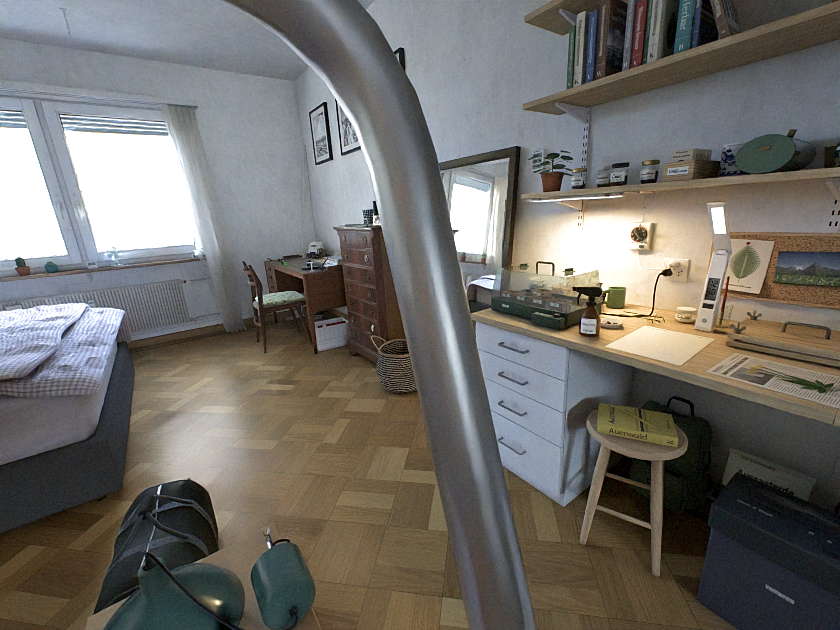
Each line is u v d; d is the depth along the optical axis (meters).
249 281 3.455
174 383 2.907
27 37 2.927
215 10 2.704
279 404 2.484
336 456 1.915
